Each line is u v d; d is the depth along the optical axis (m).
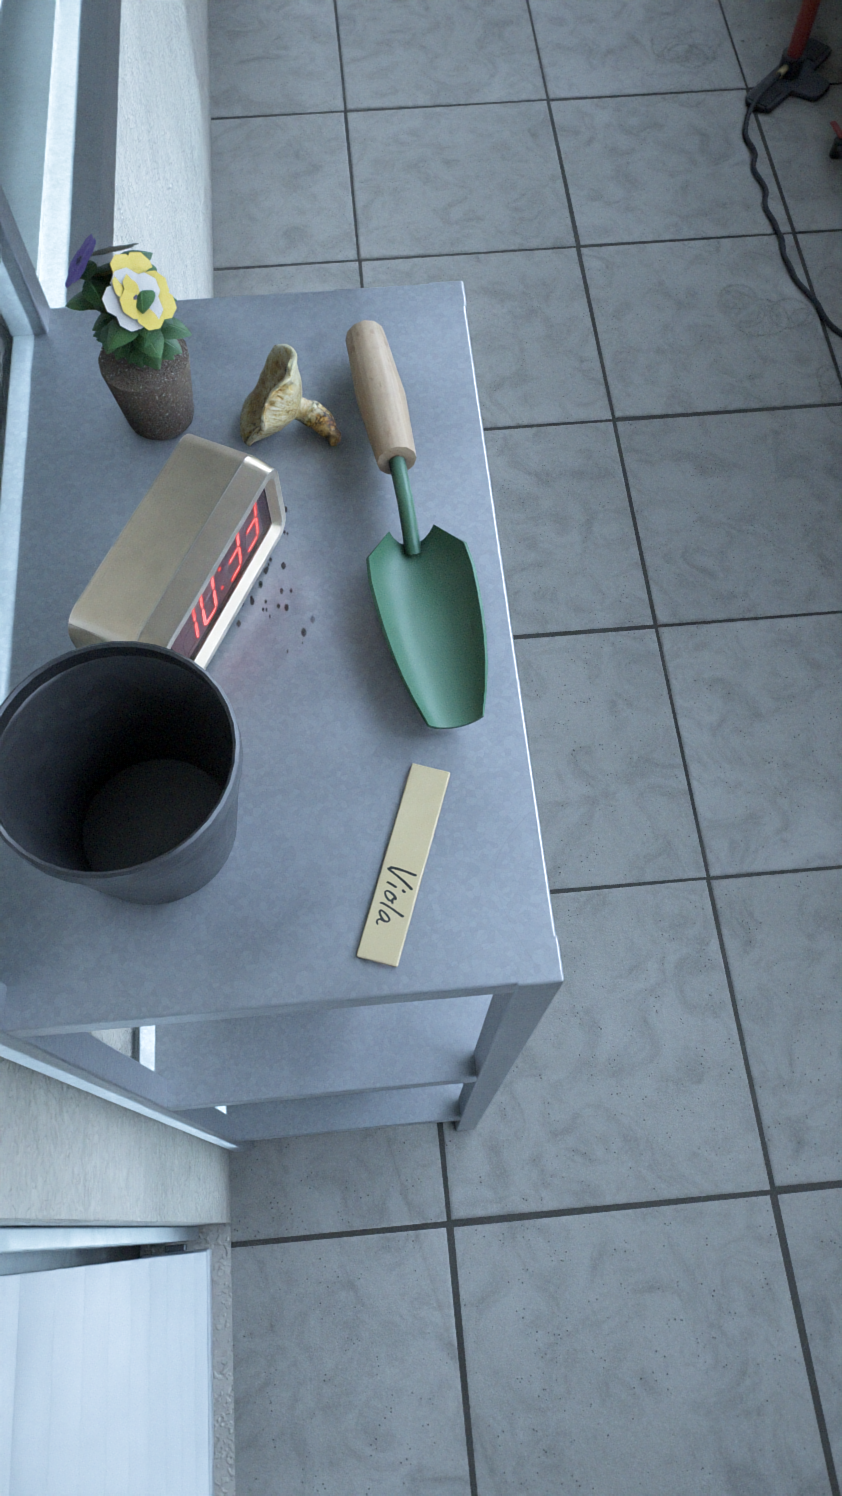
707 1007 1.430
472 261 1.974
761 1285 1.297
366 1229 1.321
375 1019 0.908
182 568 0.562
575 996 1.435
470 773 0.588
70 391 0.694
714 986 1.441
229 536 0.573
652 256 1.980
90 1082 0.705
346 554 0.645
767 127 2.125
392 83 2.169
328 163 2.075
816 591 1.691
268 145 2.095
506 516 1.747
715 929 1.473
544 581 1.697
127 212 1.186
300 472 0.669
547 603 1.680
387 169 2.069
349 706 0.604
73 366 0.703
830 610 1.679
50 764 0.534
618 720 1.600
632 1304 1.288
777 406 1.842
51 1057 0.606
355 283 1.949
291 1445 1.228
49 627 0.624
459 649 0.608
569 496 1.763
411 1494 1.210
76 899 0.558
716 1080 1.392
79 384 0.697
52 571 0.639
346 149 2.093
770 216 2.011
